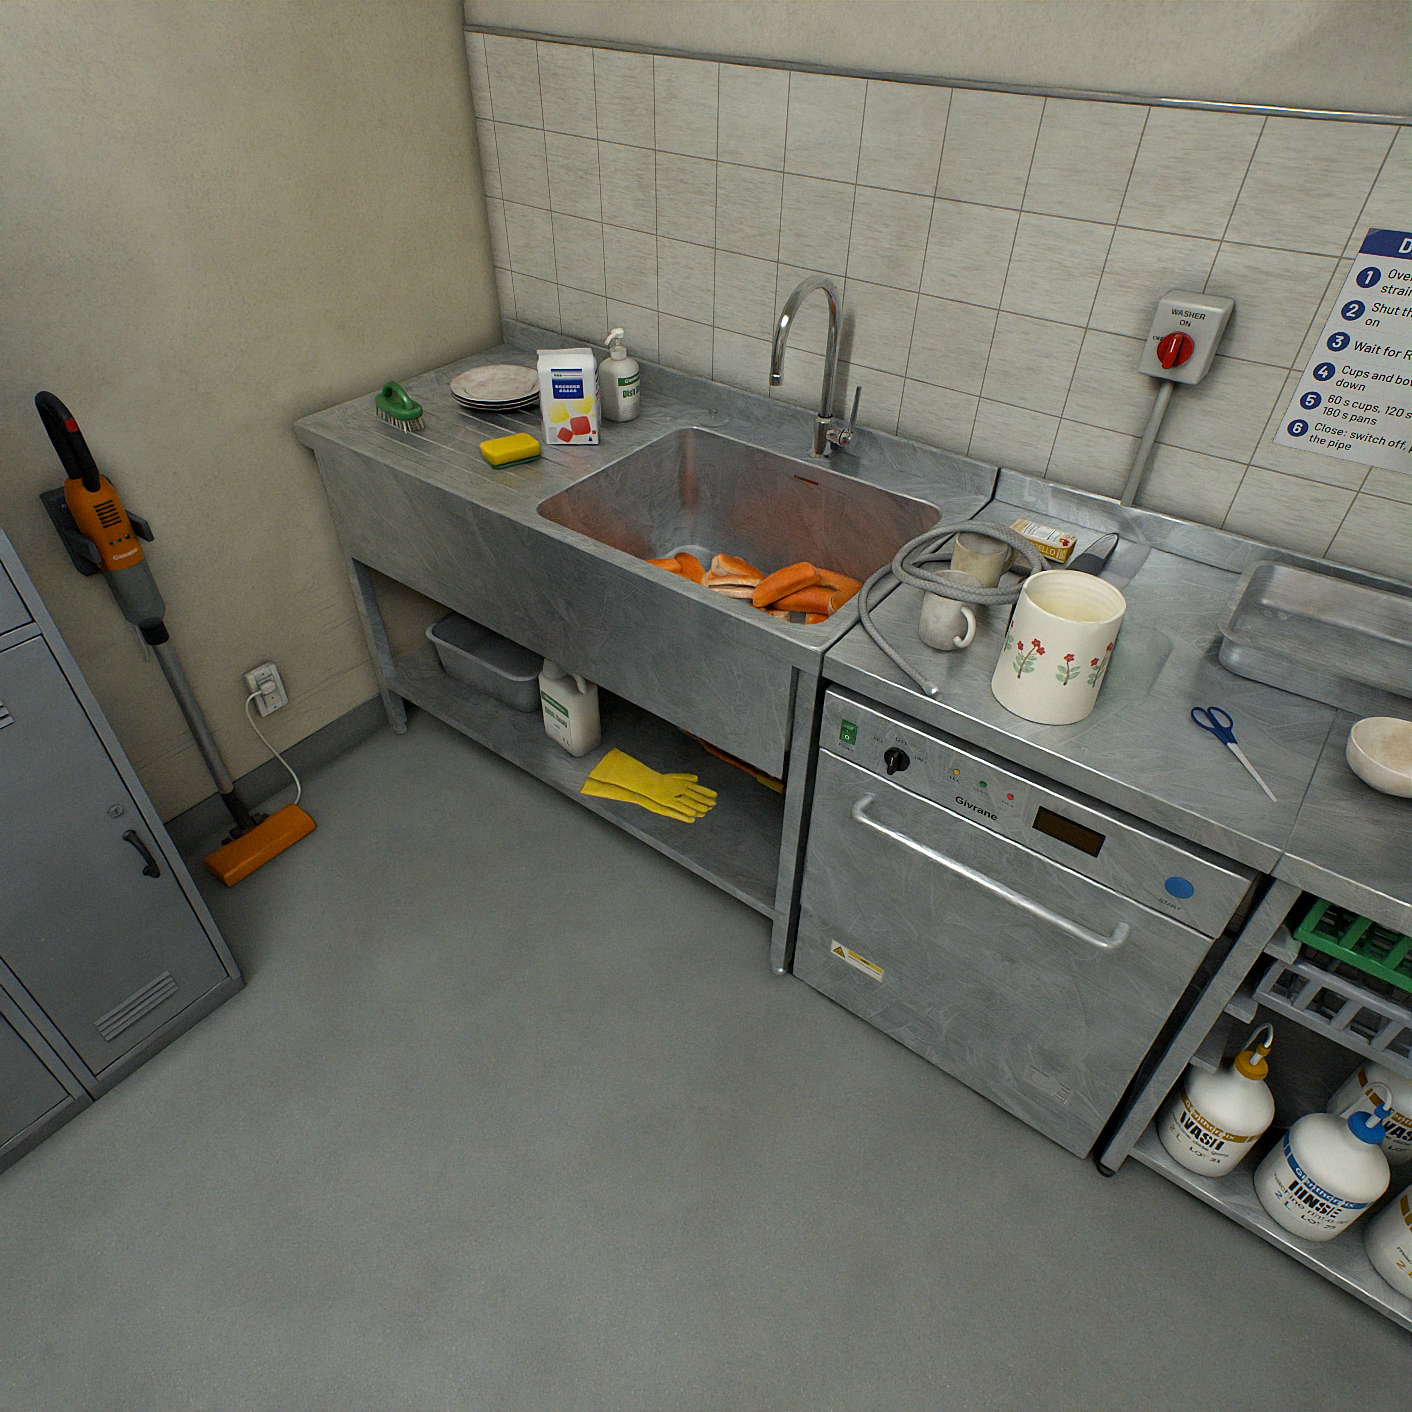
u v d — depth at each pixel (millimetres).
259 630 2154
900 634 1426
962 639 1385
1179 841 1198
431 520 1863
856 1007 1838
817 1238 1598
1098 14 1337
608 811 2067
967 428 1748
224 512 1975
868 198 1646
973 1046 1673
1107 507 1638
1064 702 1245
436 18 1931
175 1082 1799
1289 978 1856
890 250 1668
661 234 1941
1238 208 1344
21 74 1459
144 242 1668
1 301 1542
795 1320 1508
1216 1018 1346
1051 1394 1444
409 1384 1443
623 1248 1583
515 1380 1447
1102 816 1231
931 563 1583
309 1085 1794
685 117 1779
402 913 2096
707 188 1824
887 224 1648
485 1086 1793
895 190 1611
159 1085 1794
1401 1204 1421
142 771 2065
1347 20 1197
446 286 2191
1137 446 1584
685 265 1943
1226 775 1200
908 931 1599
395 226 2031
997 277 1582
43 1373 1459
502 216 2180
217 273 1781
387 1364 1462
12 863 1450
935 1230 1611
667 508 2068
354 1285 1541
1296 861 1101
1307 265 1330
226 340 1841
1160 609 1484
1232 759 1223
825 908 1711
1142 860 1228
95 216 1597
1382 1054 1243
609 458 1875
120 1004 1711
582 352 1836
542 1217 1618
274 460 2018
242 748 2247
